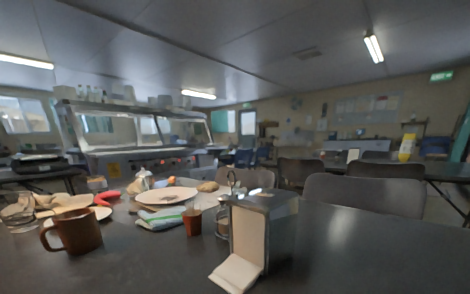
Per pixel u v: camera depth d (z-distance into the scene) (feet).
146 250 1.506
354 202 2.782
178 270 1.265
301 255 1.393
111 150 6.537
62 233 1.379
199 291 1.086
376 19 7.740
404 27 8.363
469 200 9.414
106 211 2.240
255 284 1.128
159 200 2.643
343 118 18.244
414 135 4.734
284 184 6.220
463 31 8.814
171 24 7.730
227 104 26.005
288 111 21.390
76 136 5.931
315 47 9.938
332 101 18.452
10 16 7.001
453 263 1.267
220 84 16.402
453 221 7.462
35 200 2.417
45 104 17.194
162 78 14.433
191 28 8.043
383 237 1.610
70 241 1.406
